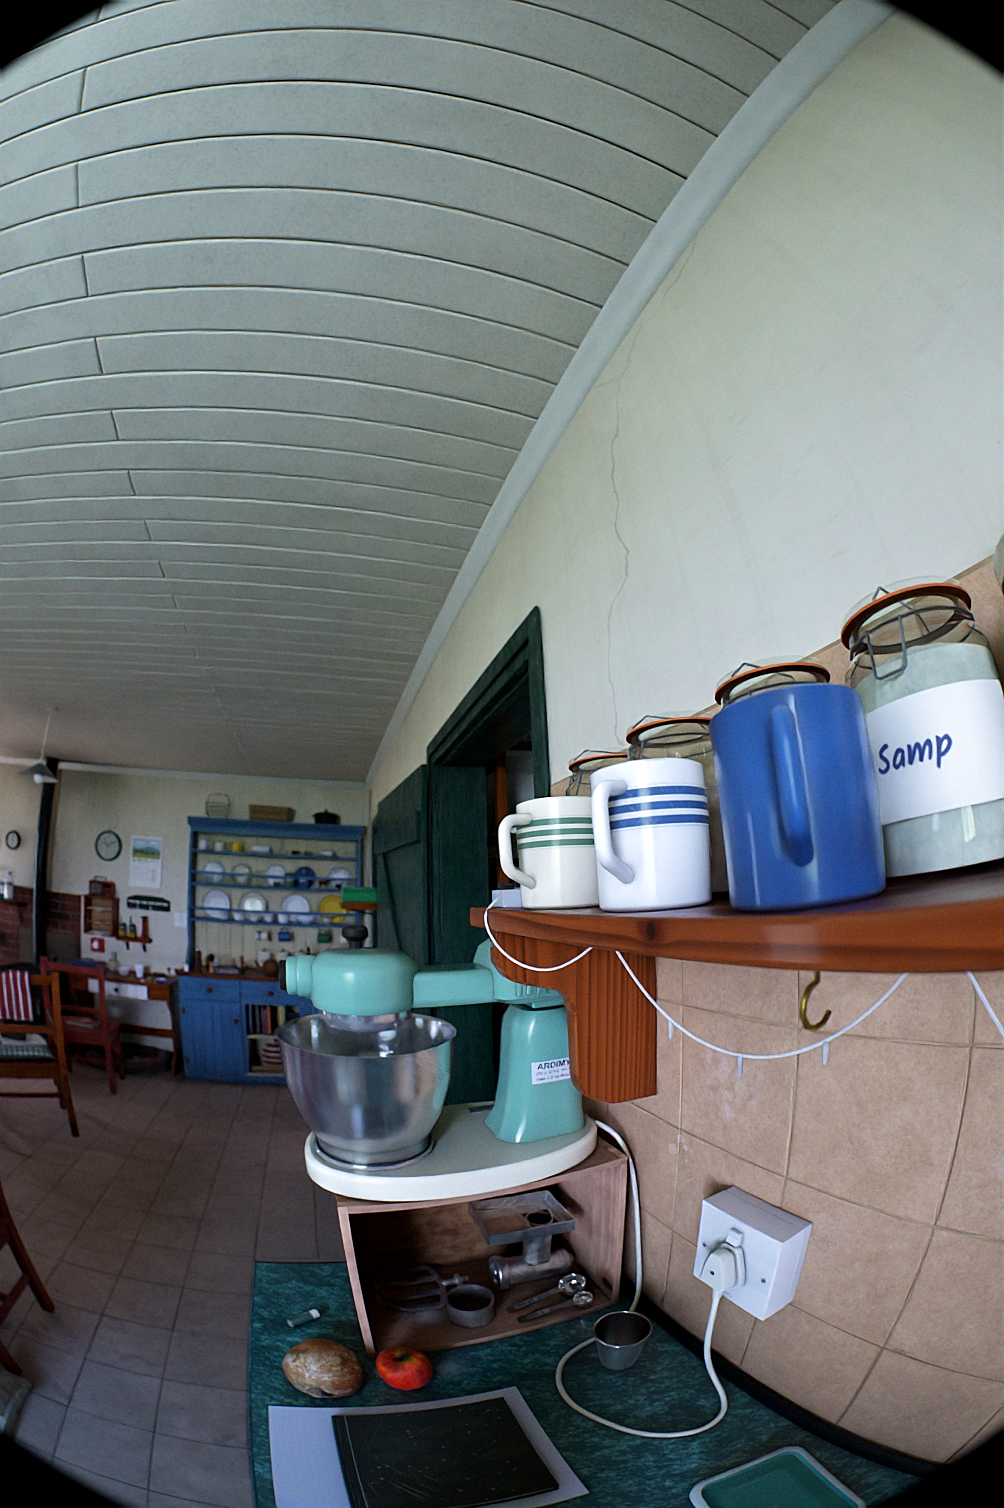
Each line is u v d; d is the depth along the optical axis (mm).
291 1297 420
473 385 866
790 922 167
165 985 3074
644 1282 450
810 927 158
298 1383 233
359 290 627
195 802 3914
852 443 339
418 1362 293
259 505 1149
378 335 729
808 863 181
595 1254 506
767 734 203
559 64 225
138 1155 1692
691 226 472
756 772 205
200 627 1710
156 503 1060
